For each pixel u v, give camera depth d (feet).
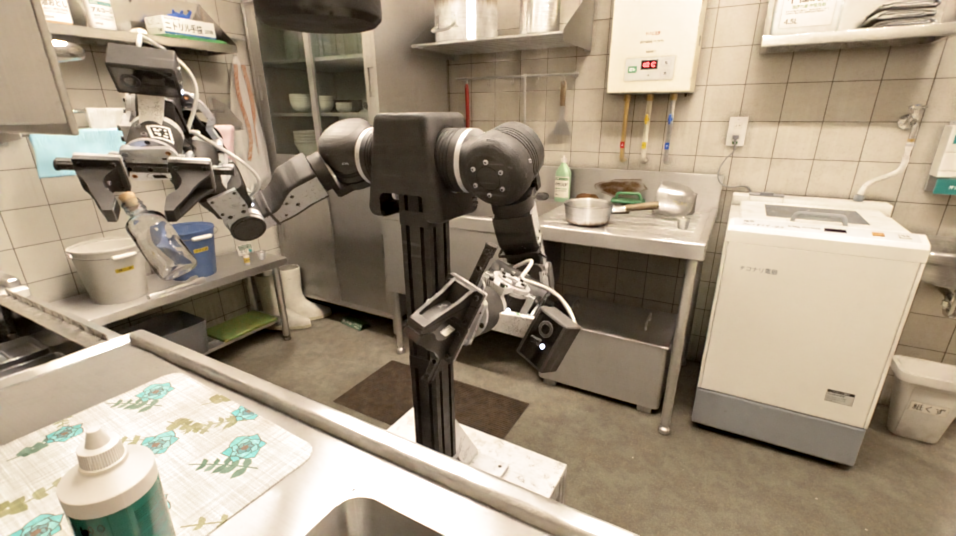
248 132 8.108
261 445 2.107
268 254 8.331
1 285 4.138
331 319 9.490
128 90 1.765
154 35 6.177
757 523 4.733
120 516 1.261
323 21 0.729
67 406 2.411
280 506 1.787
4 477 1.932
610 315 6.973
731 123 6.417
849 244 4.687
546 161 8.017
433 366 1.650
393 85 7.241
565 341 1.712
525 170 2.038
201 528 1.687
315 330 9.015
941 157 5.332
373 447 2.048
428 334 1.390
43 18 2.482
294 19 0.712
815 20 5.255
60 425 2.253
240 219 2.438
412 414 4.003
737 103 6.385
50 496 1.834
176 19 6.533
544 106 7.739
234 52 7.155
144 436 2.172
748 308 5.347
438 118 2.239
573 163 7.791
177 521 1.717
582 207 5.853
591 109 7.376
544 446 5.845
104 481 1.244
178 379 2.636
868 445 5.818
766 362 5.430
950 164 5.283
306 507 1.782
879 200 5.946
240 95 7.873
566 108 7.568
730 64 6.289
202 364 2.673
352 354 8.108
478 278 1.537
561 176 7.595
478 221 6.327
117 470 1.272
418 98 7.839
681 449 5.775
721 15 6.173
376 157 2.353
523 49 7.513
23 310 3.603
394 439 2.043
